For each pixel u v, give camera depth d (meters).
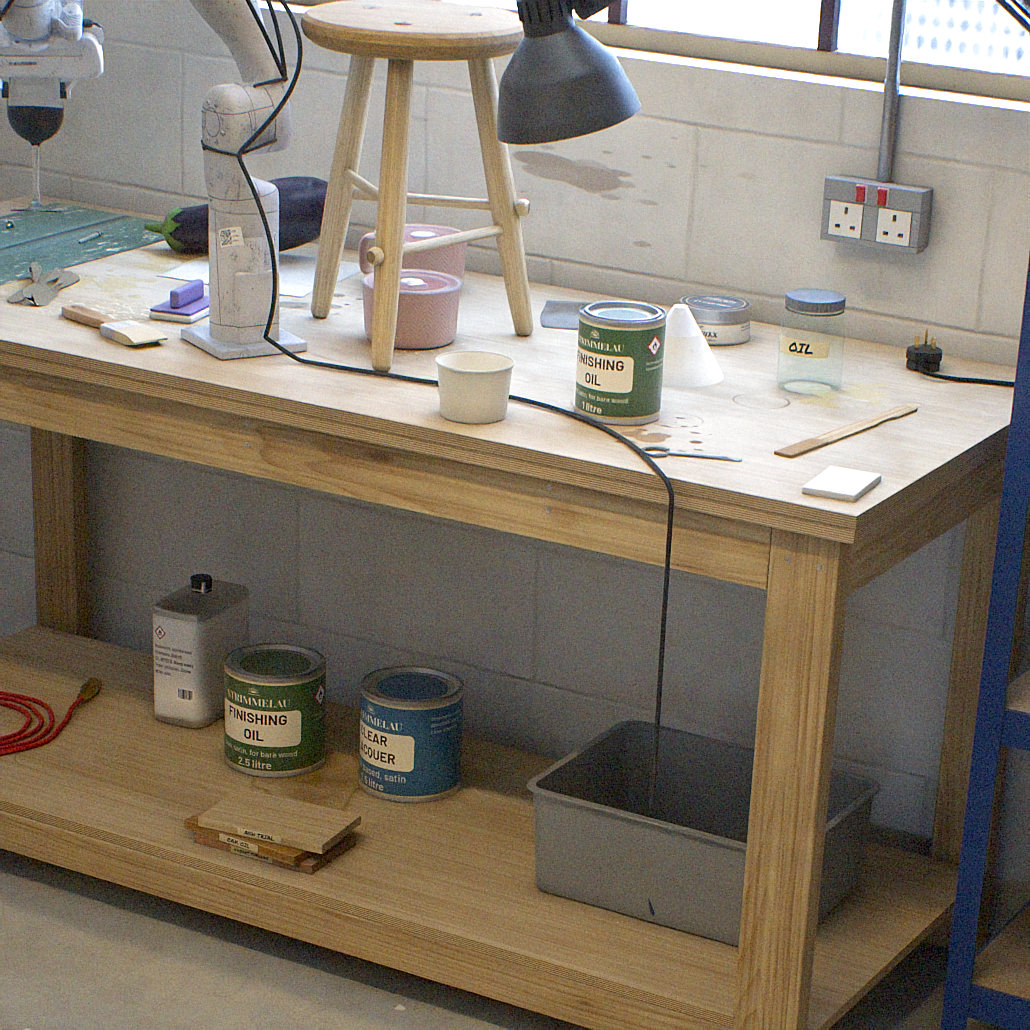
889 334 3.967
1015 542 3.539
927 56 3.903
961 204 3.849
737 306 3.910
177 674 4.408
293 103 4.324
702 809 4.109
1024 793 4.110
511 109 3.492
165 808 4.156
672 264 4.098
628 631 4.352
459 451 3.468
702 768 4.088
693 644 4.302
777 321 4.046
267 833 3.987
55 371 3.742
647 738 4.119
